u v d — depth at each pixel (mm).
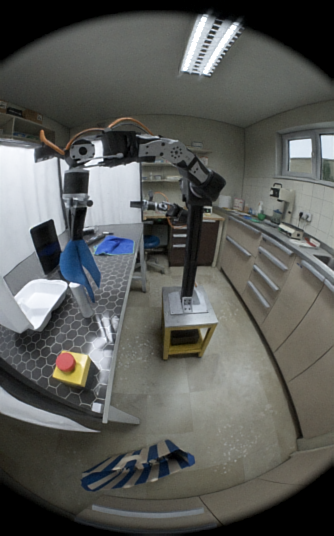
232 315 1412
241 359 979
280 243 870
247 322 1308
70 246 303
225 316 1410
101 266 679
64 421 131
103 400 217
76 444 415
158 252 2737
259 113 848
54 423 96
